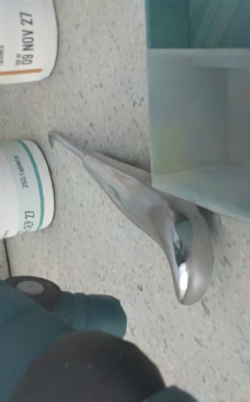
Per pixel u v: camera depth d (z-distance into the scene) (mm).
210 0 151
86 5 257
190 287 197
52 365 64
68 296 121
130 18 226
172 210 197
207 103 135
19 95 364
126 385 63
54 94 312
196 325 232
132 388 63
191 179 148
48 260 385
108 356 65
